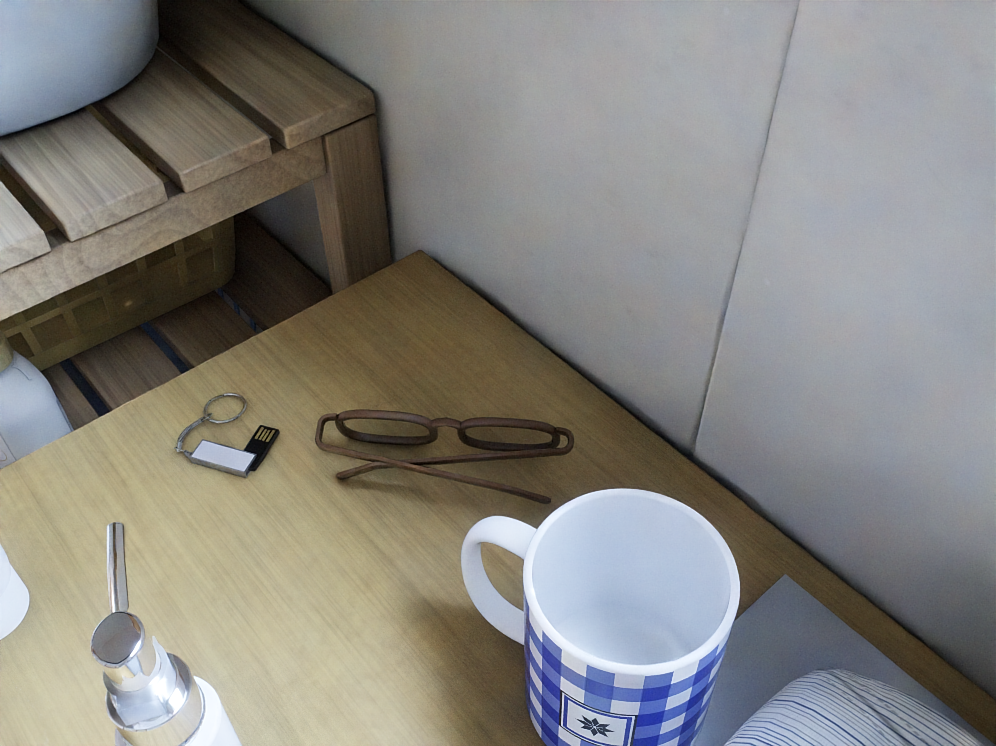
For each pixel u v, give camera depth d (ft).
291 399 1.807
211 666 1.430
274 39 2.120
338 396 1.813
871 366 1.306
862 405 1.354
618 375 1.801
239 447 1.725
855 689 1.216
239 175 1.869
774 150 1.255
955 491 1.298
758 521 1.615
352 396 1.813
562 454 1.600
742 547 1.579
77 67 1.800
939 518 1.345
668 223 1.484
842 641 1.452
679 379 1.658
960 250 1.114
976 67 0.996
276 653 1.445
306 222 2.640
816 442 1.466
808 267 1.308
